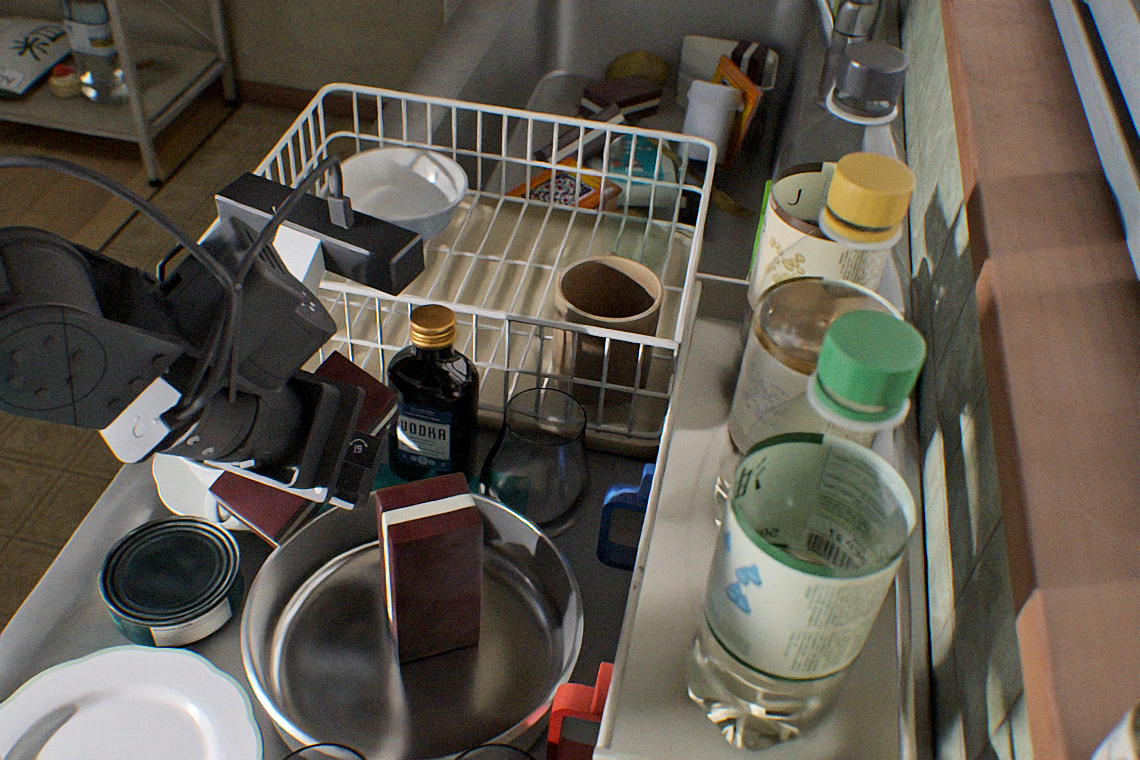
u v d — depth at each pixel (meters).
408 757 0.614
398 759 0.612
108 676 0.635
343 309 0.920
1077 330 0.506
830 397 0.343
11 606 1.615
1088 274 0.542
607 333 0.740
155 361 0.487
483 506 0.700
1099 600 0.387
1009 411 0.462
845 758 0.457
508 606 0.694
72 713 0.622
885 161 0.418
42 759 0.600
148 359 0.487
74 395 0.479
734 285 0.658
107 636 0.671
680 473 0.575
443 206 0.969
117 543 0.685
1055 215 0.582
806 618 0.382
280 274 0.511
